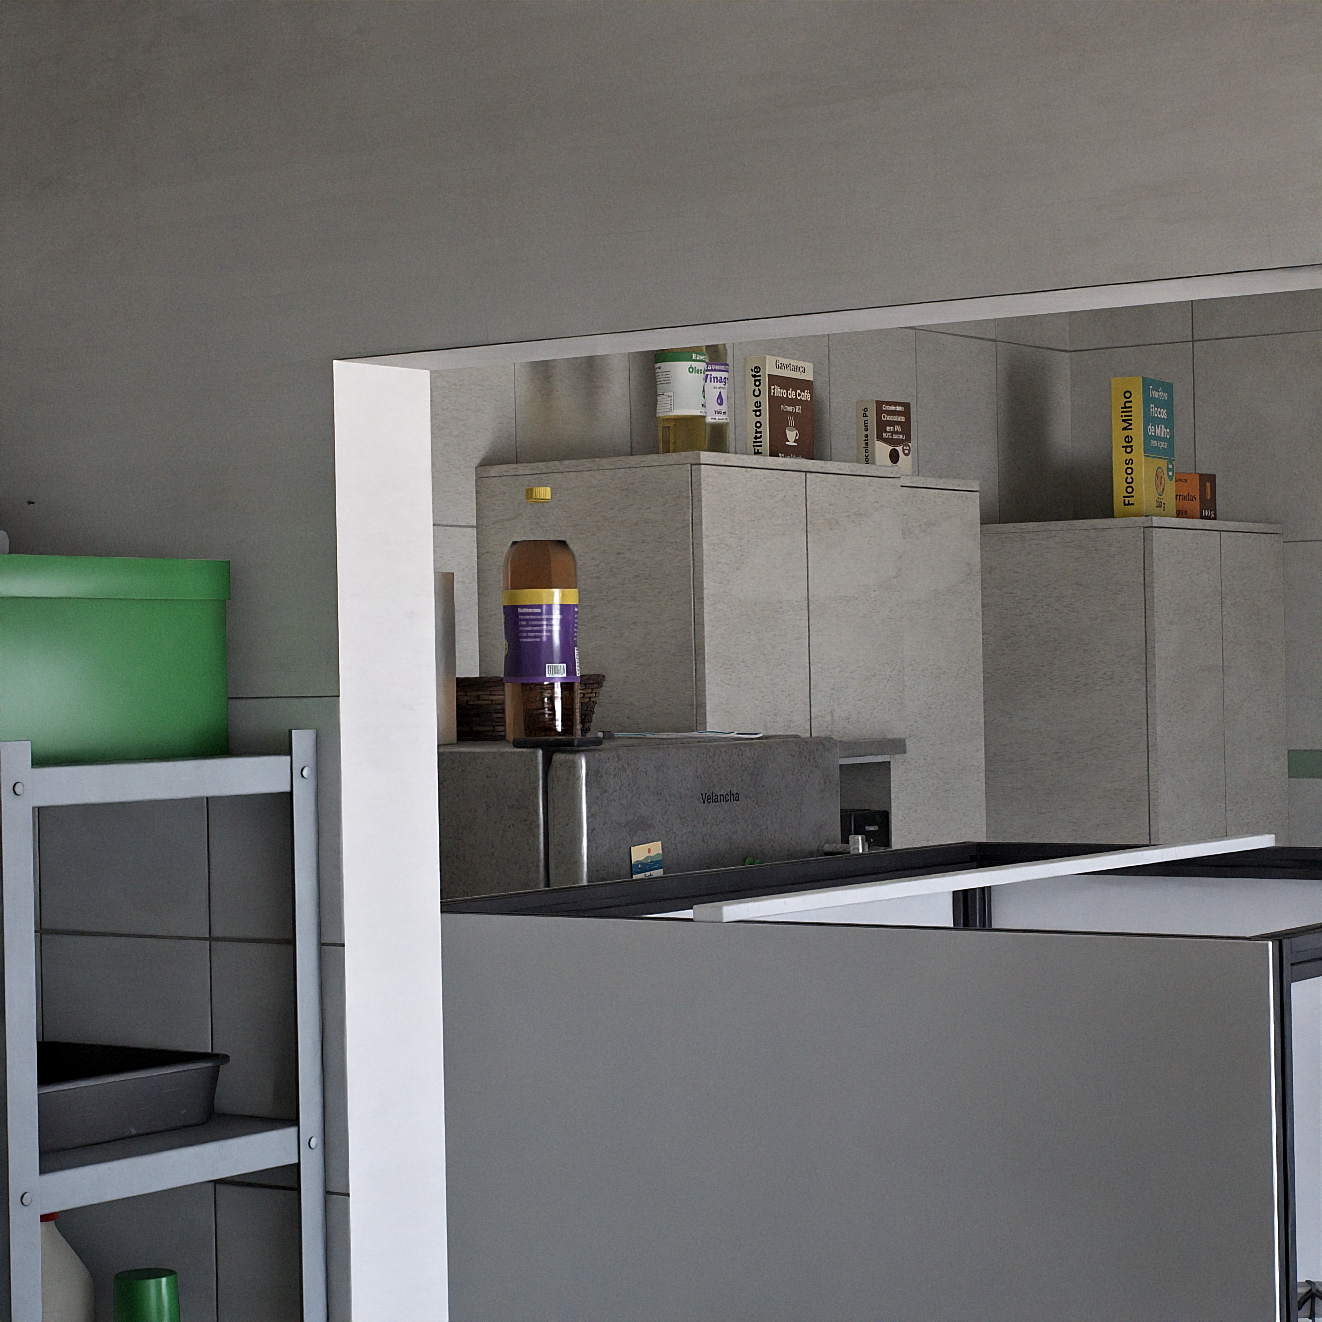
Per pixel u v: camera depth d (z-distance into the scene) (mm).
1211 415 6224
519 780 3959
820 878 4025
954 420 6025
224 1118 2616
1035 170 2203
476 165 2491
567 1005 3161
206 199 2659
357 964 2590
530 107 2459
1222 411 6210
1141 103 2155
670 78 2382
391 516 2635
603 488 4700
